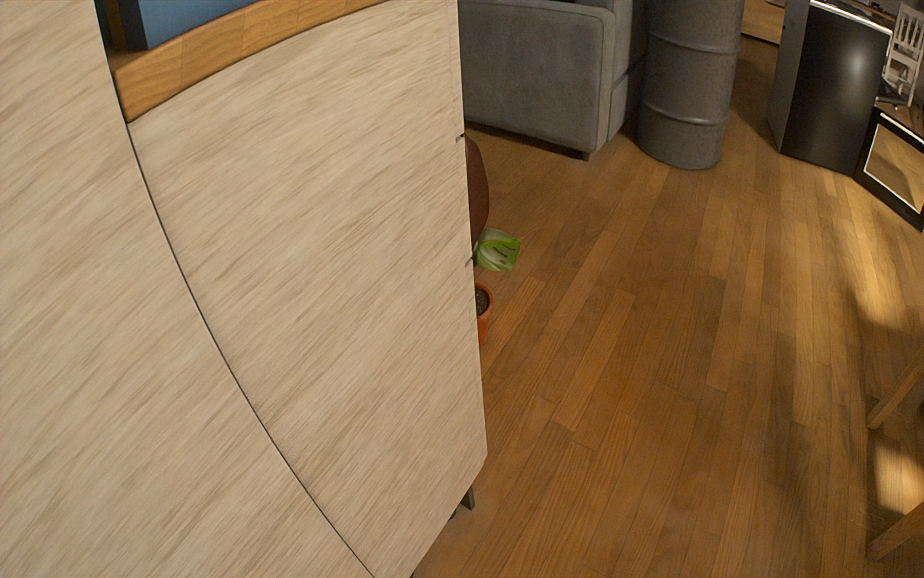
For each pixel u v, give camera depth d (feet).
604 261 4.796
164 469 0.744
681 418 3.316
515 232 5.217
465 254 1.865
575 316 4.219
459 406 2.194
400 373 1.634
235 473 0.952
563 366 3.790
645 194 5.776
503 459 3.158
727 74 5.534
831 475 2.685
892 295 4.087
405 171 1.365
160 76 0.606
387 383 1.571
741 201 5.645
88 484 0.554
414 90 1.293
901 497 2.335
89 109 0.482
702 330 3.996
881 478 2.524
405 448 1.809
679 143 6.132
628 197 5.725
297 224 1.035
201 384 0.823
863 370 3.379
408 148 1.347
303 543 1.259
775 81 7.339
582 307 4.303
